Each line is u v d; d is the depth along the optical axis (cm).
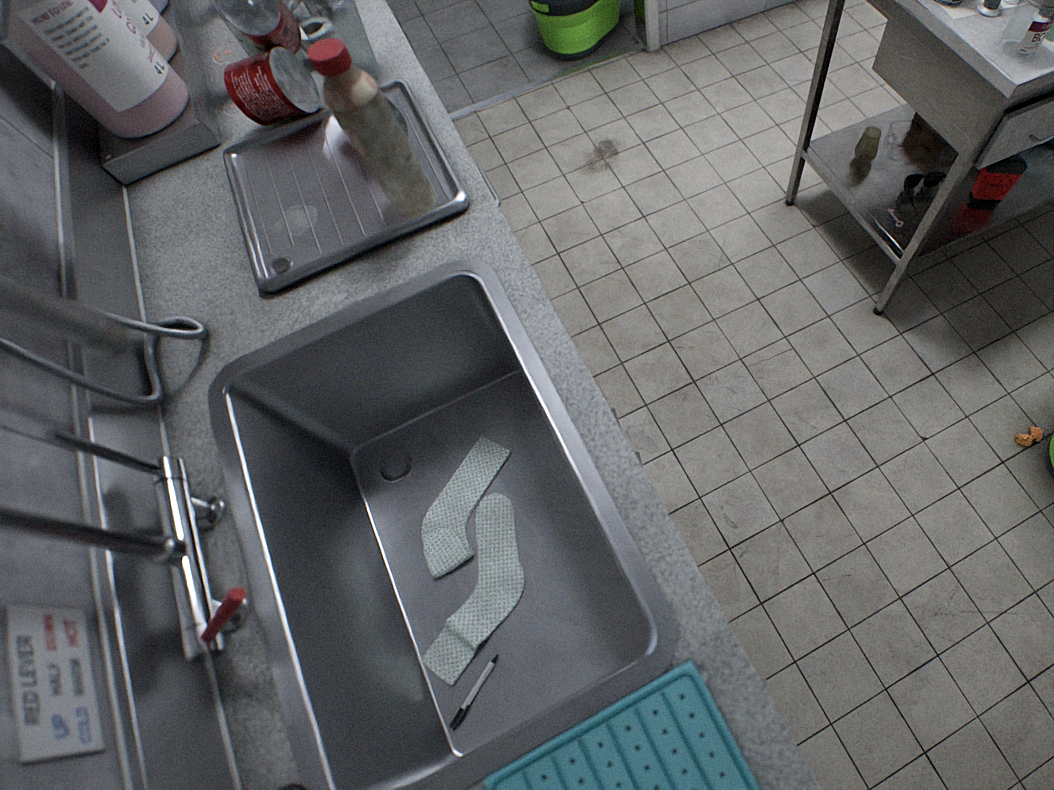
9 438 44.6
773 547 147.8
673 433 159.5
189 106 75.3
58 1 57.0
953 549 147.1
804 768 49.2
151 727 43.6
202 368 64.3
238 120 79.6
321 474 75.9
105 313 52.5
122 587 47.2
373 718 59.9
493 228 70.9
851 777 128.8
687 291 176.7
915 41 112.2
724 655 52.6
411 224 69.4
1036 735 131.3
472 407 90.6
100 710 41.9
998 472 154.6
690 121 204.0
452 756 71.8
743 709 50.9
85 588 45.5
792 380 165.1
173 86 72.6
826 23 131.2
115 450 48.5
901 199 158.4
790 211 188.0
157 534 53.9
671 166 195.9
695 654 52.6
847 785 128.2
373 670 64.6
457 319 74.9
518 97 210.1
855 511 151.0
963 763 129.5
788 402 162.6
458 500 84.5
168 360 64.8
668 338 170.6
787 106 206.6
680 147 199.3
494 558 81.4
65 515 46.7
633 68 215.3
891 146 166.0
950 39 101.9
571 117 205.6
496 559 81.3
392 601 78.1
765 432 159.3
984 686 135.3
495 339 82.7
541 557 81.9
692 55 217.7
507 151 199.7
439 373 82.9
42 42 60.6
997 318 172.4
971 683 135.6
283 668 52.2
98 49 62.6
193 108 73.3
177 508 52.3
